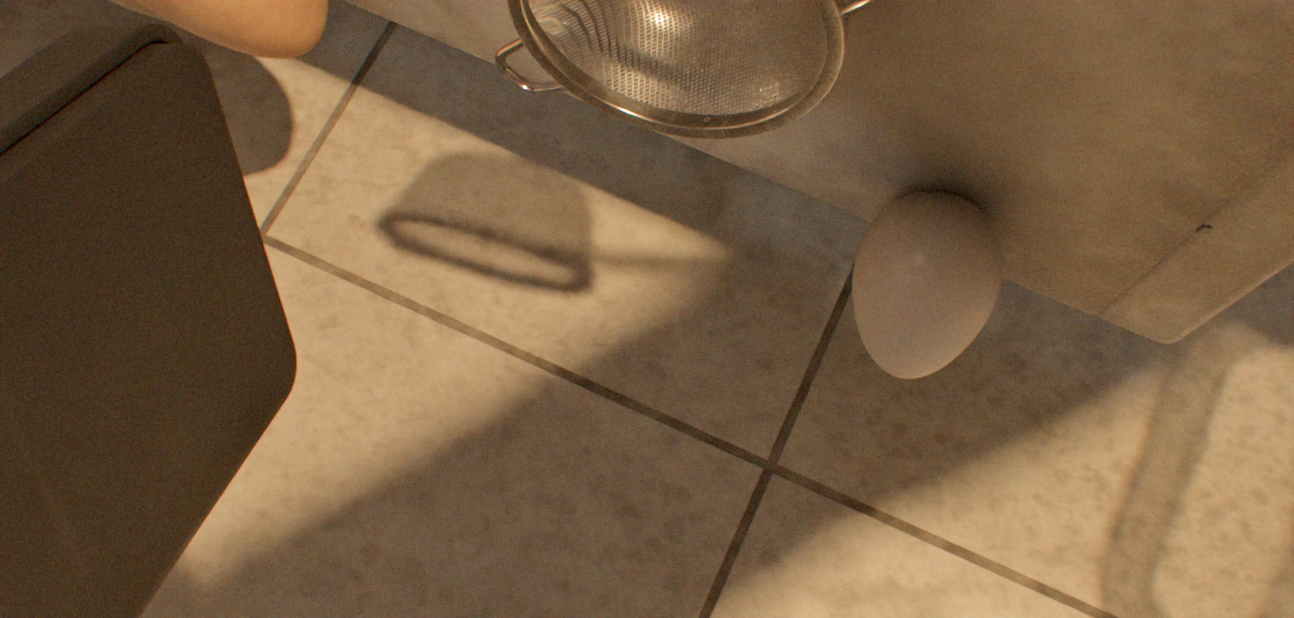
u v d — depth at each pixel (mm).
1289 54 231
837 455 409
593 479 404
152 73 75
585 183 440
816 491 405
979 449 411
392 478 402
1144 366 423
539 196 438
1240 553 402
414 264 428
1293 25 224
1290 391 422
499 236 432
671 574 394
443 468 404
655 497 403
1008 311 428
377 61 455
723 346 421
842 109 318
